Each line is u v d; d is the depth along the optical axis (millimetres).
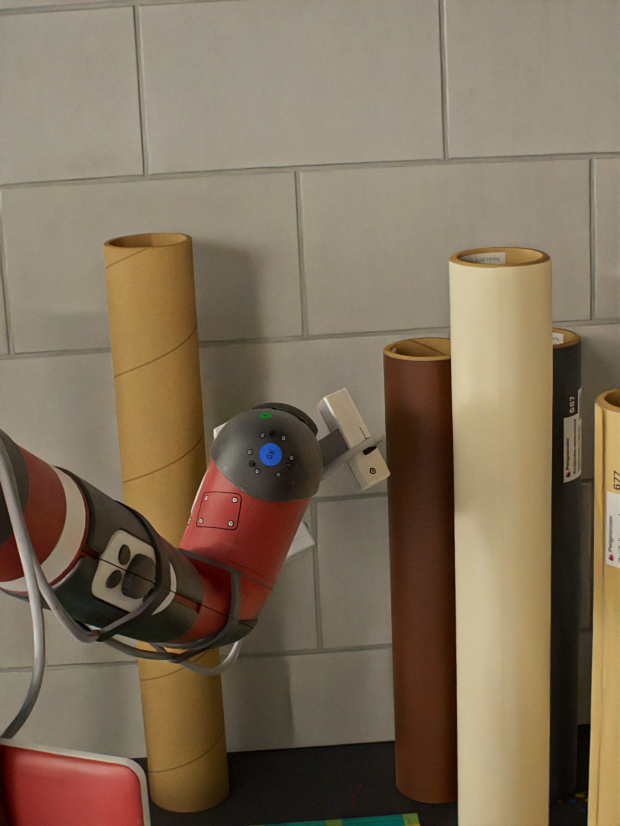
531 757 1521
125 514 1129
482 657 1491
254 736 1837
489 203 1680
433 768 1693
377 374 1724
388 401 1604
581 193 1683
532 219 1688
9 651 1785
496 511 1444
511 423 1418
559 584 1621
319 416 1733
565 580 1625
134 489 1613
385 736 1849
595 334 1729
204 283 1682
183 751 1688
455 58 1633
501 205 1681
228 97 1628
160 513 1611
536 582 1471
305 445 1305
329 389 1725
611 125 1664
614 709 1412
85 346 1692
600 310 1721
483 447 1430
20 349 1688
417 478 1601
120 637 1789
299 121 1641
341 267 1688
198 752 1692
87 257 1665
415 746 1692
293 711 1831
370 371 1723
